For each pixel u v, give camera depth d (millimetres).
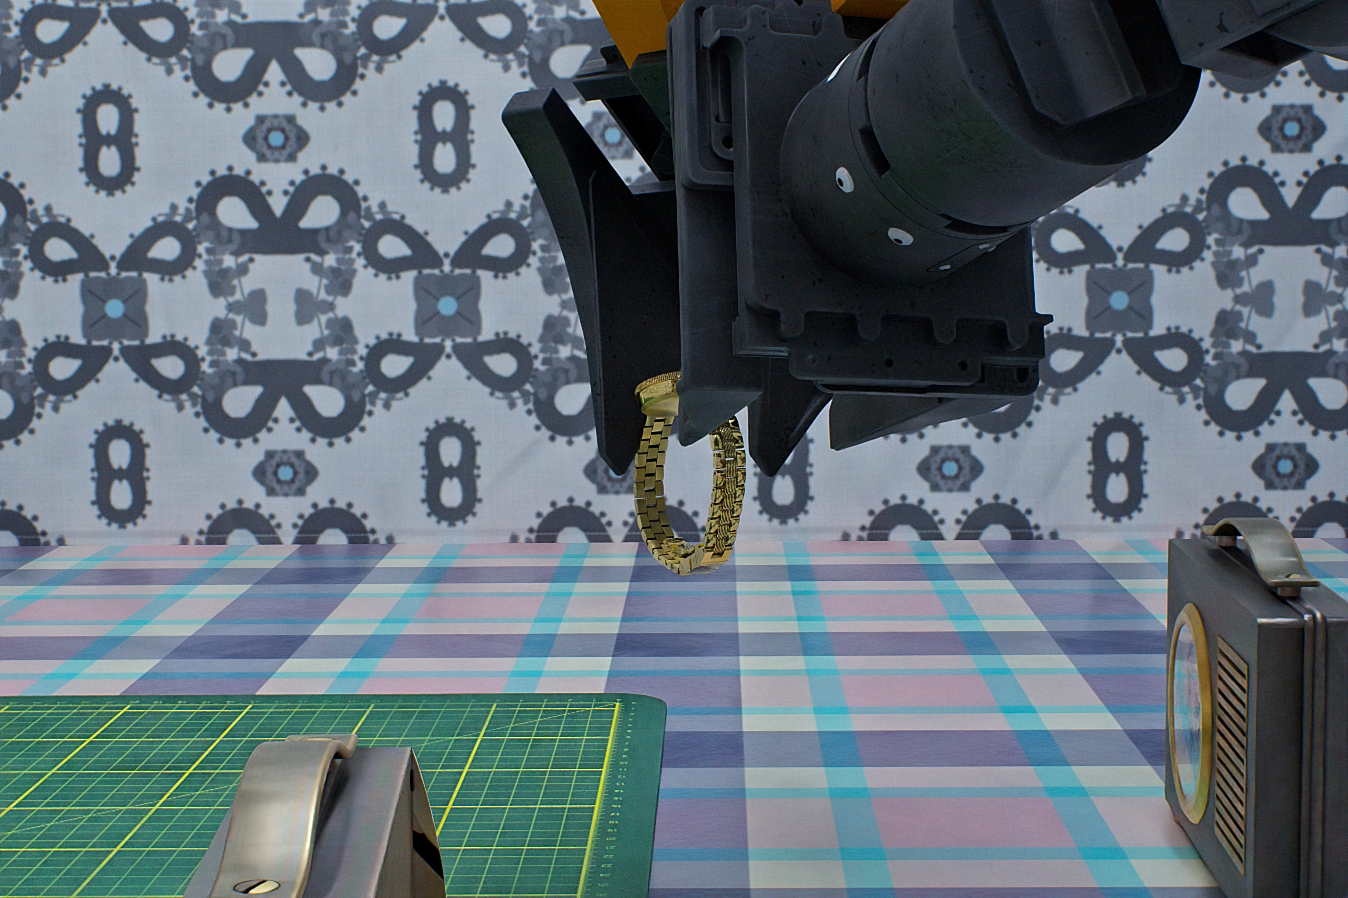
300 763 390
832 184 532
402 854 440
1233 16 434
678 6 695
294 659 1041
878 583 1233
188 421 1387
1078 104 463
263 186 1371
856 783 810
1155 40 471
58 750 860
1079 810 771
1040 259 1367
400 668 1018
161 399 1386
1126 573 1258
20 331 1383
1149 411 1376
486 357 1380
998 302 570
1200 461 1378
